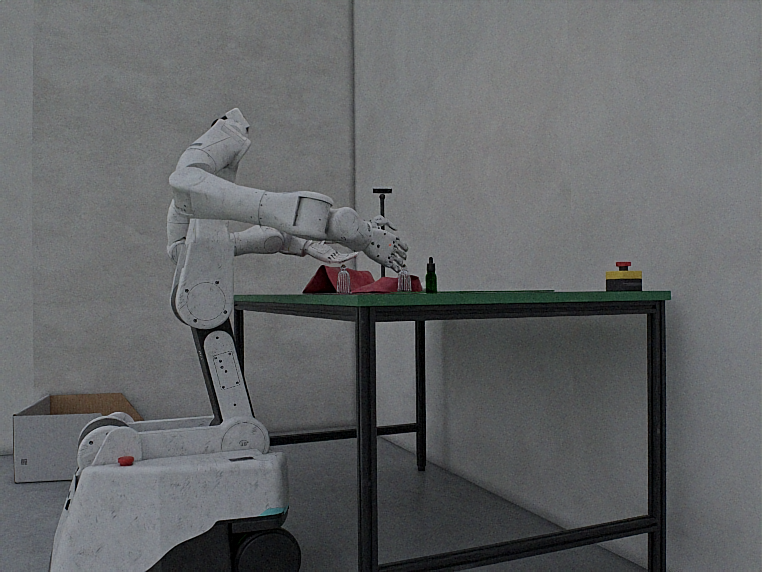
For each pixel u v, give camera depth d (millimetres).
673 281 1859
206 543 1710
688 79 1800
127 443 1768
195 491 1719
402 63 3513
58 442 2944
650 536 1778
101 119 3627
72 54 3572
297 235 1496
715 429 1730
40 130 3510
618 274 1804
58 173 3543
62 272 3547
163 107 3752
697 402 1784
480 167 2804
